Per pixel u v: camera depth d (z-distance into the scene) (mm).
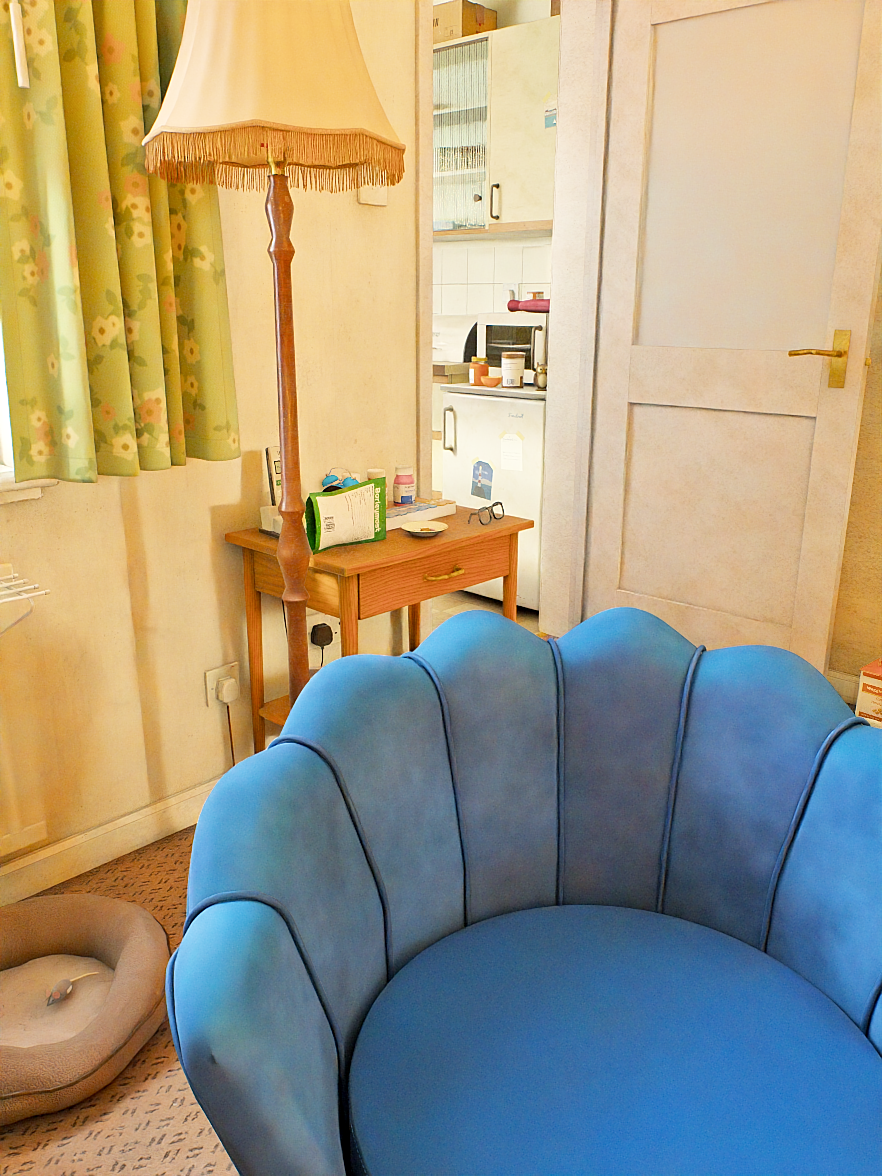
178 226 1715
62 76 1499
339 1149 780
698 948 1018
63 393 1563
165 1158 1317
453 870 1068
